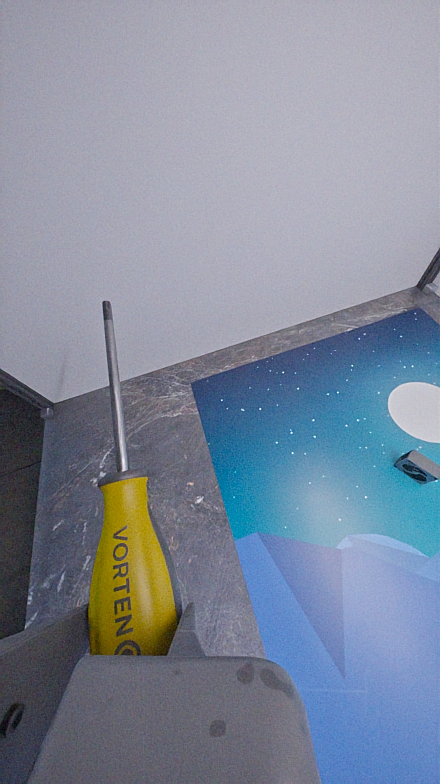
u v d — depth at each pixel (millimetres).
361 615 324
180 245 370
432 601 321
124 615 93
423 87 300
